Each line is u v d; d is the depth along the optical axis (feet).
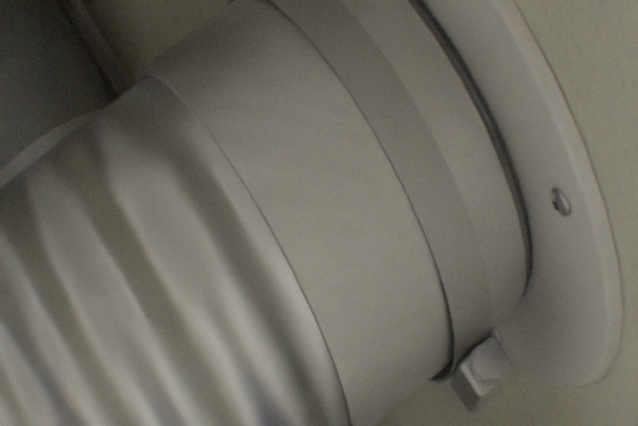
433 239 1.219
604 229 1.188
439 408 1.885
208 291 1.172
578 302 1.281
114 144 1.230
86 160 1.230
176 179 1.194
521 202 1.266
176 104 1.235
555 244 1.260
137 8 2.279
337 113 1.204
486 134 1.230
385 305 1.218
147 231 1.179
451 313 1.255
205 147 1.202
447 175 1.216
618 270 1.211
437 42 1.230
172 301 1.167
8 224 1.218
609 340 1.276
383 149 1.203
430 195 1.212
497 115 1.231
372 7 1.243
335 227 1.190
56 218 1.200
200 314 1.169
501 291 1.298
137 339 1.161
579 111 1.140
